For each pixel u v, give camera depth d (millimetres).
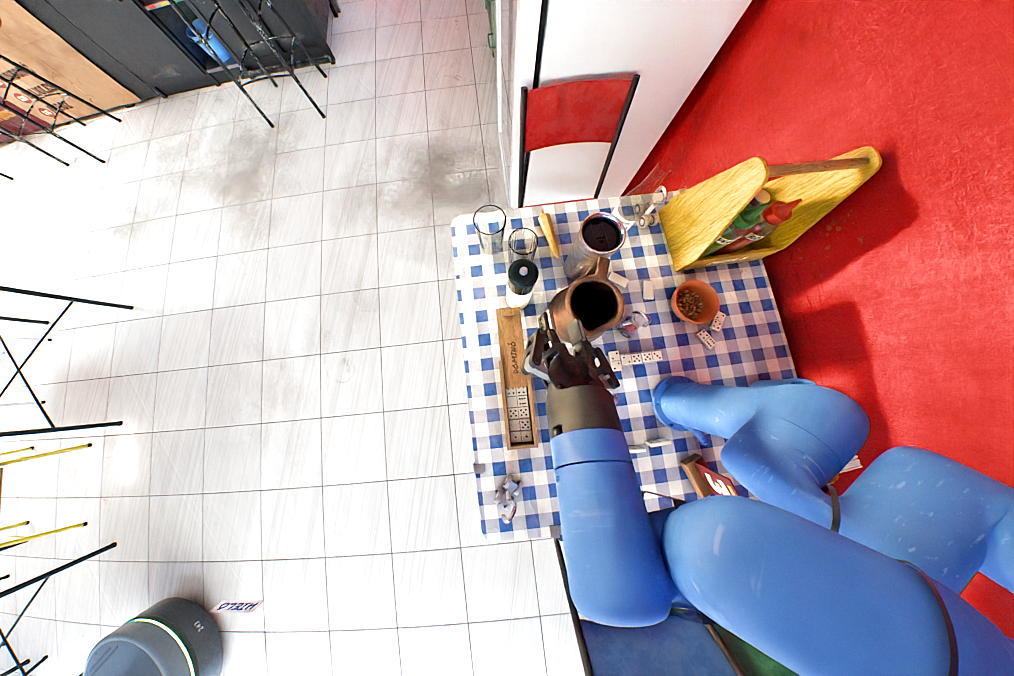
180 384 1373
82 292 1492
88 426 1207
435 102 1644
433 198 1522
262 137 1642
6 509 1271
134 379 1386
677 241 617
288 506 1252
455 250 666
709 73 729
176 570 1207
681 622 571
